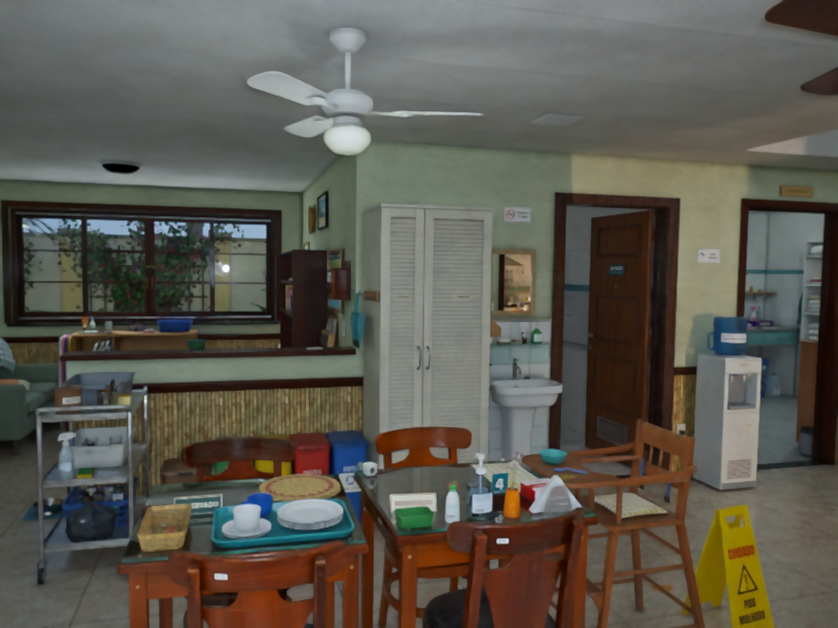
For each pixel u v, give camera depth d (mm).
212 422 4326
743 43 2529
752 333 8620
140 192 7126
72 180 6759
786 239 9009
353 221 4593
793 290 8894
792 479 5286
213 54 2735
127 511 3782
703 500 4768
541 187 4839
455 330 4183
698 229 5217
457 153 4654
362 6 2220
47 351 6982
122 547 3846
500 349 4807
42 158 5411
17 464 5434
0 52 2743
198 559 1644
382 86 3179
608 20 2315
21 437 5676
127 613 3112
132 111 3748
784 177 5402
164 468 3965
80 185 6968
